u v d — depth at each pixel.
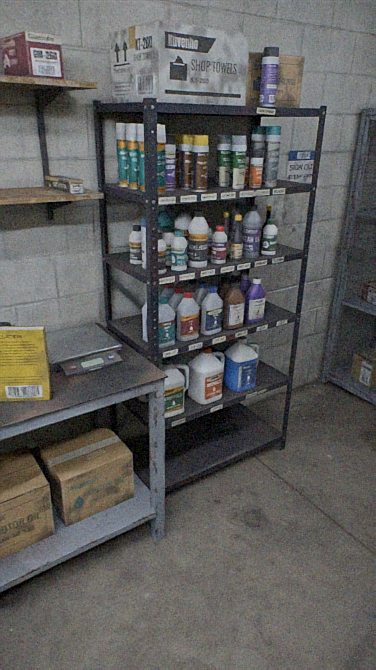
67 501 2.026
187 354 2.492
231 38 1.836
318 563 2.147
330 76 2.717
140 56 1.778
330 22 2.590
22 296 2.154
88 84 1.718
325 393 3.494
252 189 2.082
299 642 1.826
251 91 2.032
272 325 2.454
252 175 2.116
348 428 3.097
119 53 1.890
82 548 1.984
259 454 2.835
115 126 2.127
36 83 1.625
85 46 1.952
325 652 1.796
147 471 2.529
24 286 2.144
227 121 2.440
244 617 1.910
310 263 3.168
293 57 2.071
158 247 1.955
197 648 1.797
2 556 1.924
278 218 2.867
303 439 2.979
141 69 1.791
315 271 3.224
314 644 1.821
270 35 2.412
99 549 2.192
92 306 2.368
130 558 2.150
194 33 1.742
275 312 2.576
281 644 1.817
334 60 2.695
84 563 2.124
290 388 2.720
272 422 3.141
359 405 3.354
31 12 1.810
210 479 2.629
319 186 2.969
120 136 2.000
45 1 1.823
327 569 2.120
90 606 1.941
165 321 2.096
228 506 2.448
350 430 3.078
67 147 2.044
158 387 1.913
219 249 2.138
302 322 3.333
